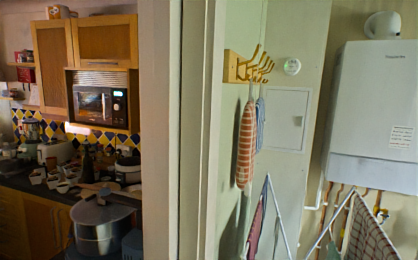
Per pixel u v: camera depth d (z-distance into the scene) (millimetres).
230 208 812
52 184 1560
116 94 1429
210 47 423
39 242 1671
